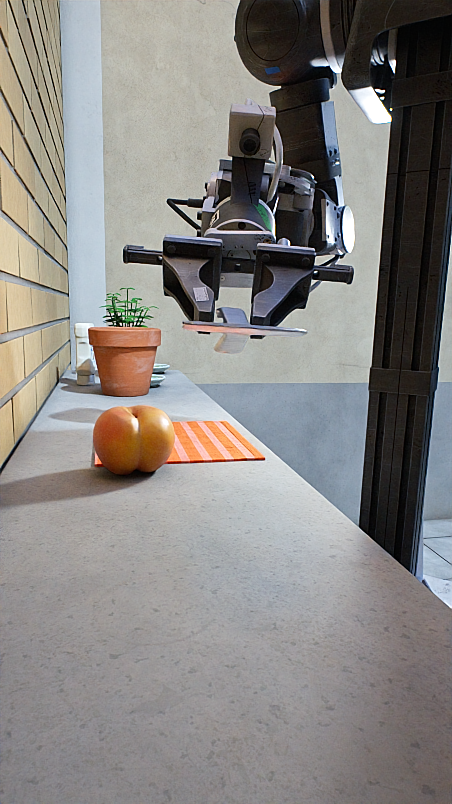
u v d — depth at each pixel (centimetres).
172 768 21.3
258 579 36.4
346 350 199.1
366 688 26.1
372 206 190.4
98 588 34.7
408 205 51.5
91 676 26.4
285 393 197.0
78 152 165.6
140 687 25.8
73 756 21.7
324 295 192.9
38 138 99.9
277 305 34.4
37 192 98.1
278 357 193.6
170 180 173.3
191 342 185.3
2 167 64.3
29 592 34.0
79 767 21.2
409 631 30.9
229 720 23.8
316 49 53.3
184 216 47.5
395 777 21.1
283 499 52.1
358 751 22.3
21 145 79.3
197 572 37.2
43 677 26.3
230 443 72.1
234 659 28.0
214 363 188.6
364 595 34.7
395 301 53.5
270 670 27.2
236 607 32.9
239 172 42.5
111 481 56.1
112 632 30.1
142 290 178.1
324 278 39.7
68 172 166.0
